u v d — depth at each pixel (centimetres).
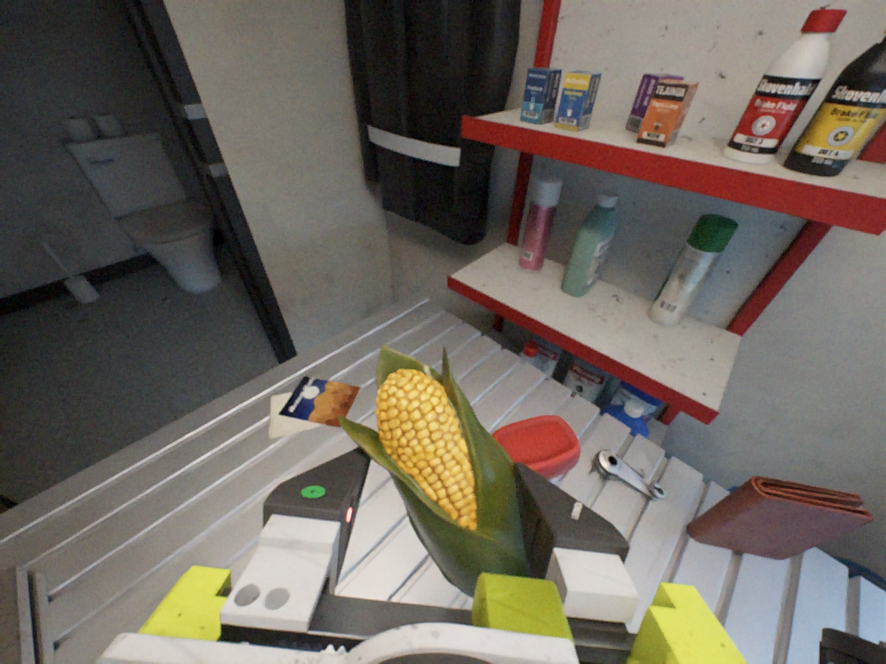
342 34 102.9
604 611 10.4
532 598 9.2
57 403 151.9
